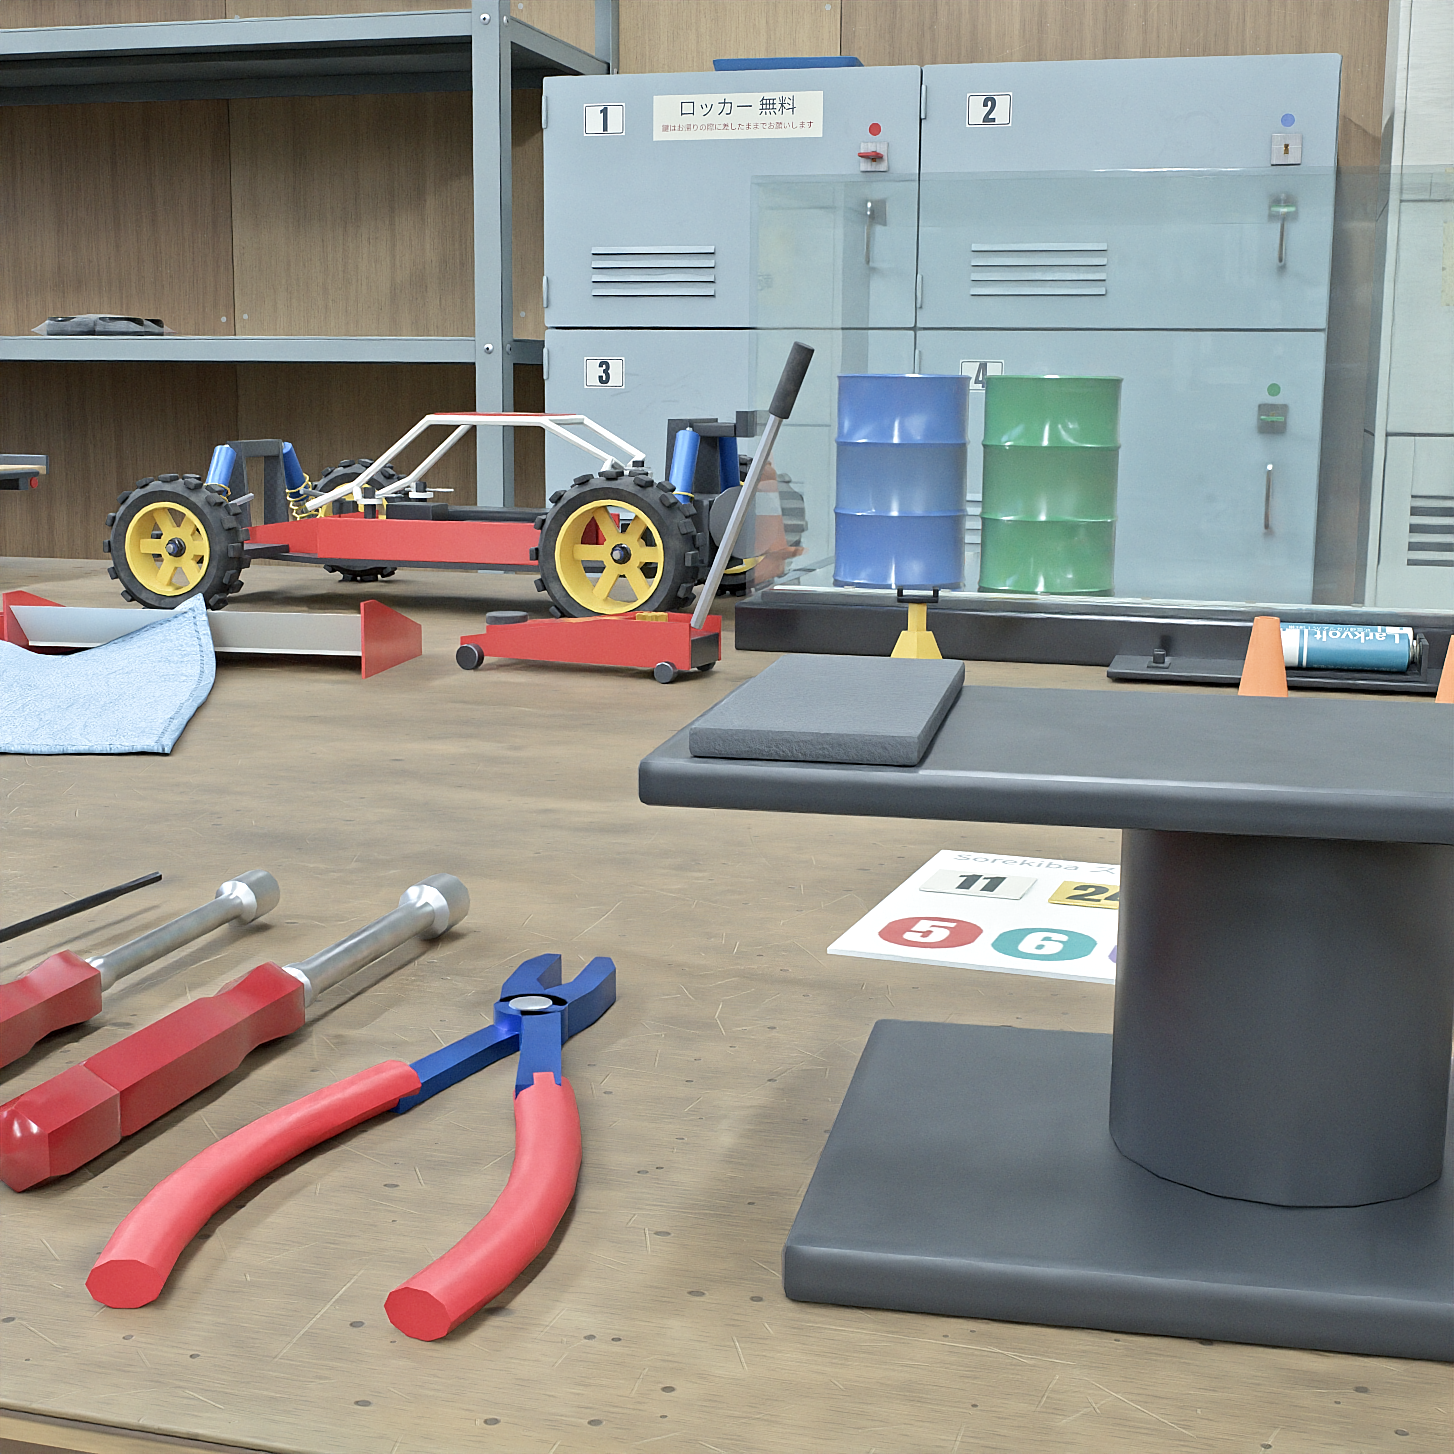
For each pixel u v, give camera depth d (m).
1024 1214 0.248
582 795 0.537
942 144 2.247
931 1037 0.316
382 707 0.678
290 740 0.614
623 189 2.350
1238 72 2.154
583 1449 0.208
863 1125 0.278
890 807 0.238
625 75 2.327
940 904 0.424
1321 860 0.243
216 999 0.318
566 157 2.361
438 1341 0.231
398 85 2.845
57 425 3.097
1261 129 2.158
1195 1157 0.256
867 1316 0.238
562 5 2.787
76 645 0.776
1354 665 0.732
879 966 0.382
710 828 0.499
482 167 2.388
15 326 3.088
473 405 2.915
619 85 2.331
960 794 0.236
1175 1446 0.210
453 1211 0.267
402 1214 0.266
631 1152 0.289
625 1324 0.236
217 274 2.987
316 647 0.759
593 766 0.577
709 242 2.334
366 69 2.812
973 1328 0.236
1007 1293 0.235
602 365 2.390
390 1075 0.303
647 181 2.341
